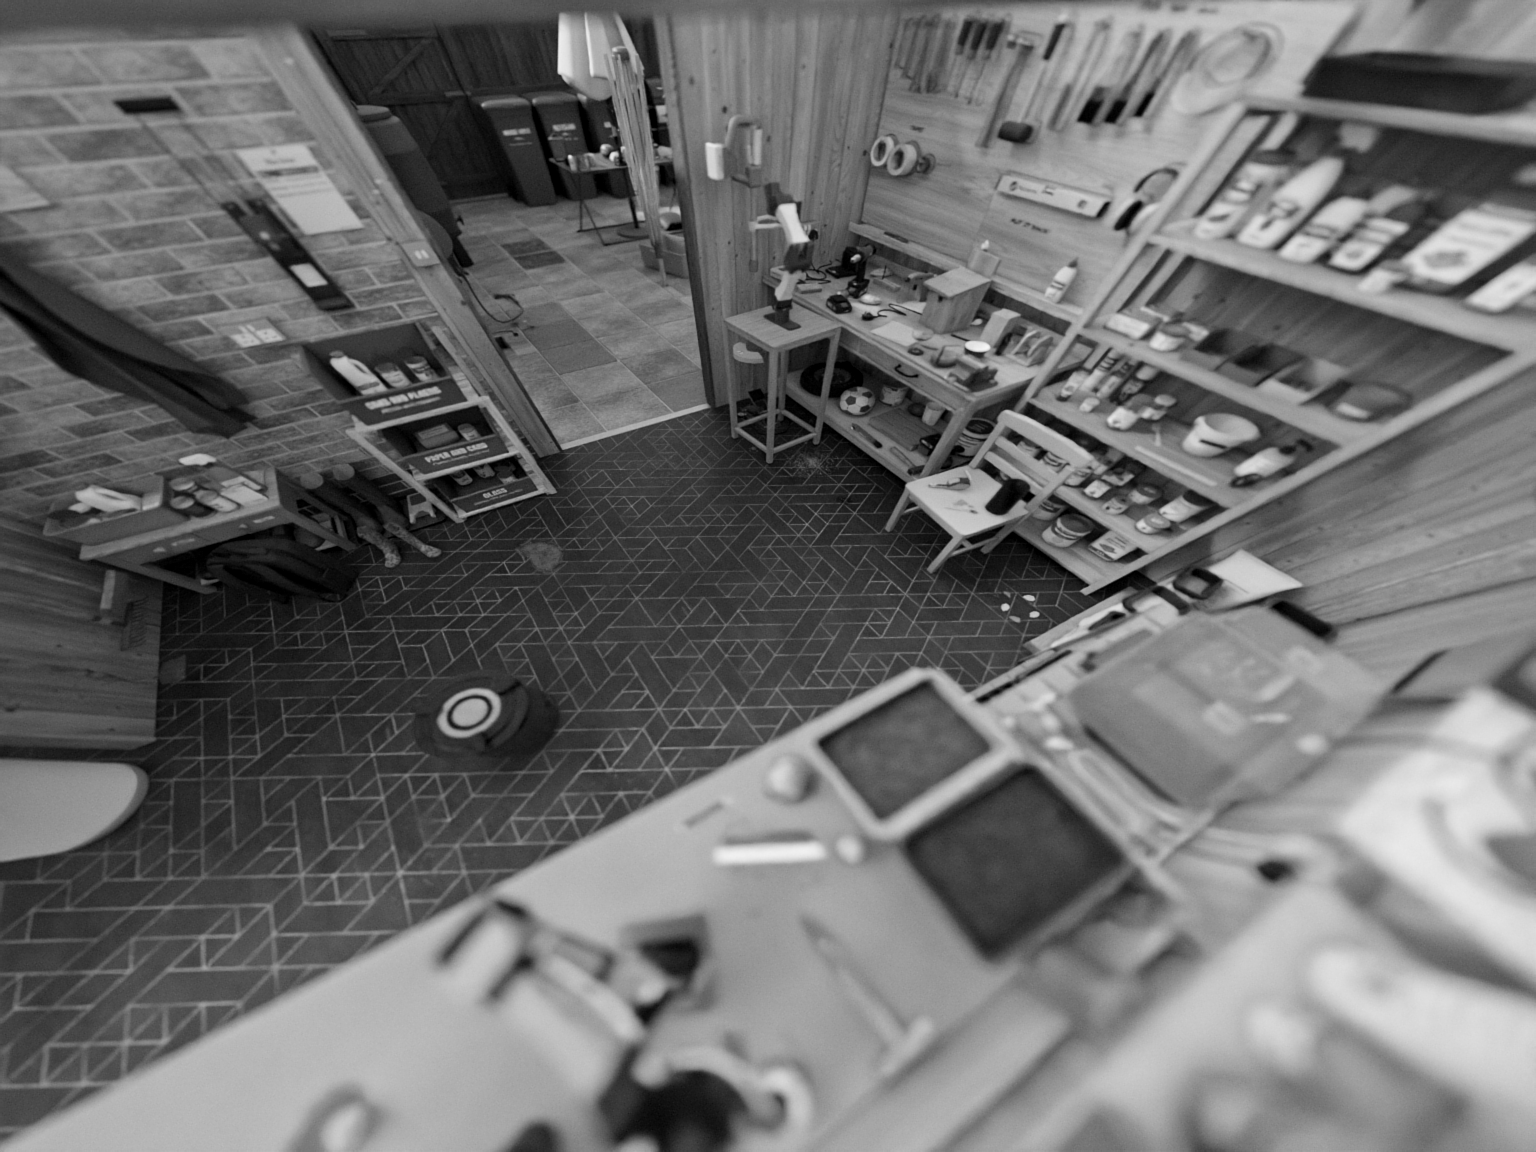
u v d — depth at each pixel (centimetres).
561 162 456.0
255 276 161.5
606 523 255.1
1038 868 77.7
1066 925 81.6
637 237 516.5
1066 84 148.8
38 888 154.4
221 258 154.1
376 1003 75.4
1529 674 56.4
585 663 204.2
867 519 257.3
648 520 256.5
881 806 84.3
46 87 115.7
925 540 248.0
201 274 155.1
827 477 278.2
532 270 463.6
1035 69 157.0
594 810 168.9
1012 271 199.7
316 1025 73.8
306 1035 73.1
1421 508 144.1
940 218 212.2
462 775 176.1
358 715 190.0
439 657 205.9
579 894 84.2
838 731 92.5
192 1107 68.5
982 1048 67.1
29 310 135.6
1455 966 53.0
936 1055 70.2
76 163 126.8
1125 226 157.3
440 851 161.0
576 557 240.5
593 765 178.3
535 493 262.6
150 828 165.1
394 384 201.0
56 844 152.0
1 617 164.3
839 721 89.3
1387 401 122.0
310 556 207.1
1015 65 160.6
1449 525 141.5
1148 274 165.9
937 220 213.9
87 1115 68.0
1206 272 153.5
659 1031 73.5
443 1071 70.8
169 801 170.4
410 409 190.9
